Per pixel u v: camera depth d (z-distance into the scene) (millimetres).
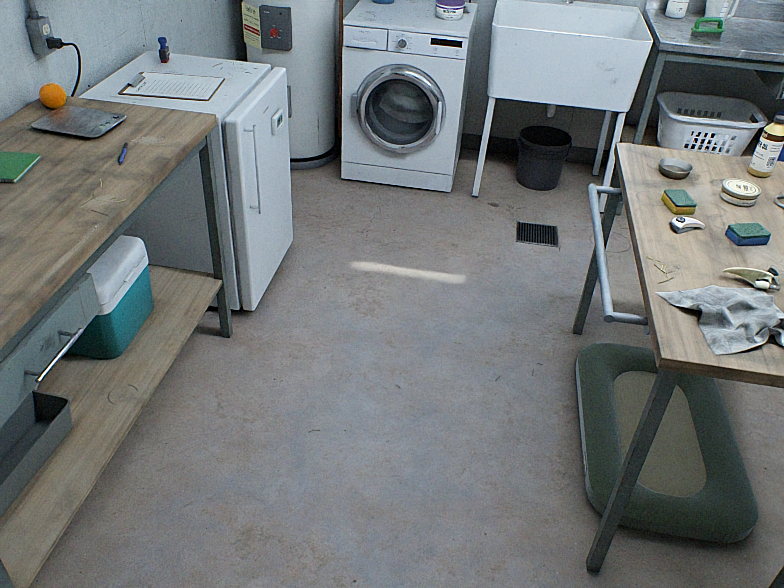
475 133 4107
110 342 2109
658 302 1628
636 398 2446
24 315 1373
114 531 1983
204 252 2619
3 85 2051
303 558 1947
